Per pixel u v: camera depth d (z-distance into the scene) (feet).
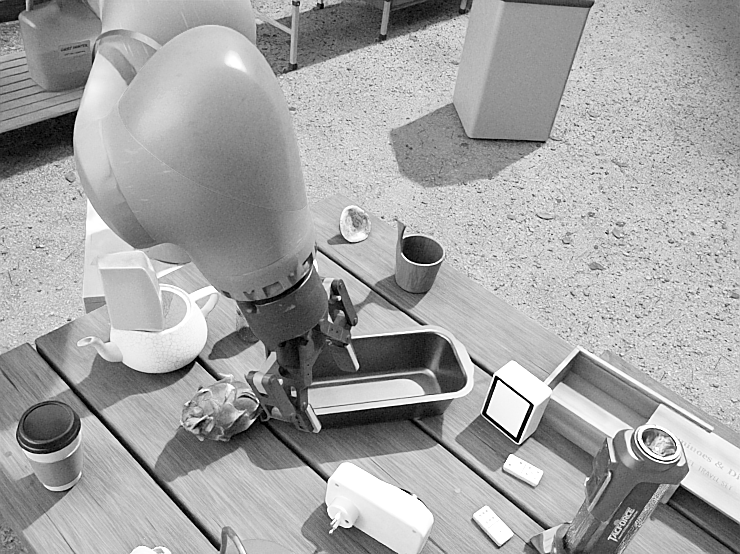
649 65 12.904
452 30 13.044
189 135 1.570
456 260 8.095
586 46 13.221
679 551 2.919
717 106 11.949
